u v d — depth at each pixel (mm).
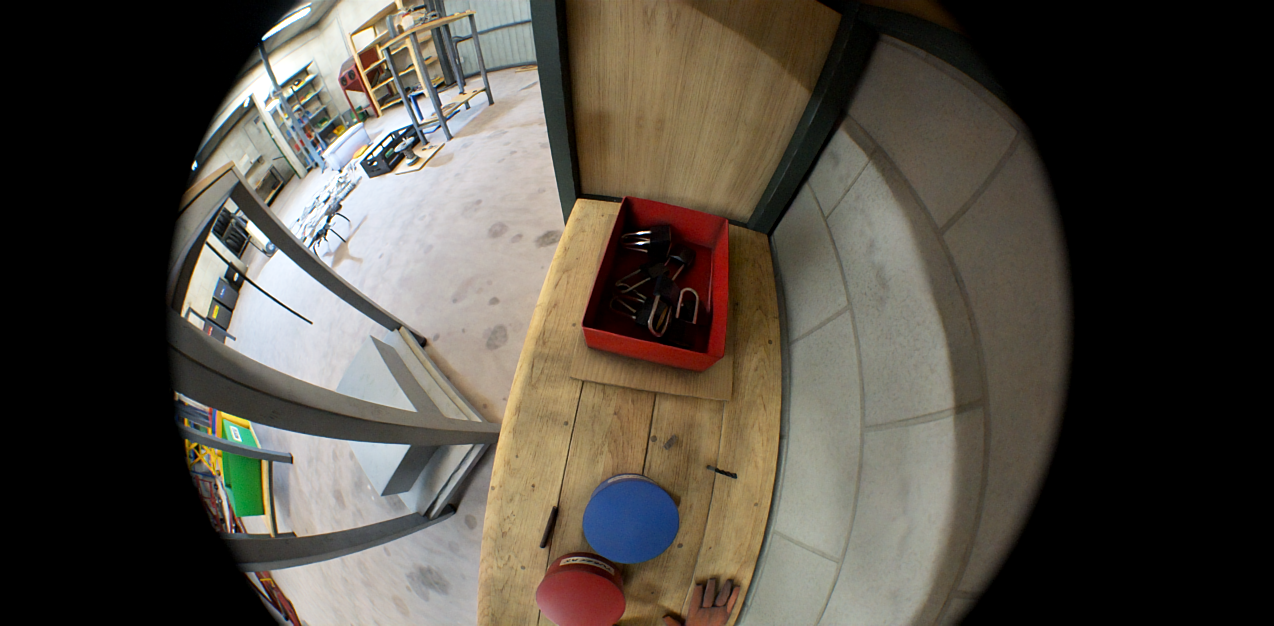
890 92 138
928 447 123
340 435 136
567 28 273
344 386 377
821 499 271
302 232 959
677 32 264
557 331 505
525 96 1474
